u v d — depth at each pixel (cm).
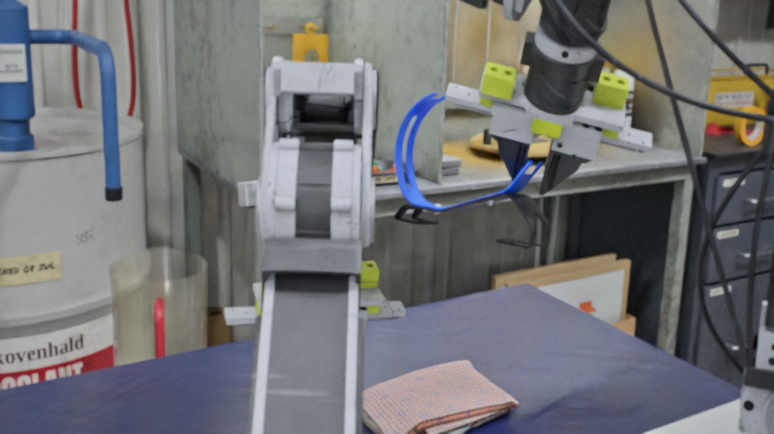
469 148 243.9
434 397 104.2
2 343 158.3
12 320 157.2
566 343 128.7
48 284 160.0
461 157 230.7
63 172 157.9
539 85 75.3
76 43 150.9
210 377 113.7
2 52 151.2
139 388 110.0
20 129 156.7
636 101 263.2
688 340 265.9
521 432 102.5
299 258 54.0
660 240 273.8
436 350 124.6
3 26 150.6
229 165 191.7
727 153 250.8
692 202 260.9
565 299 247.3
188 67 214.2
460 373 110.7
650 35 255.9
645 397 112.4
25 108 155.7
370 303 88.8
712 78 294.0
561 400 110.8
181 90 221.8
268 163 57.3
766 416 67.8
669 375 119.1
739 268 267.6
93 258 166.1
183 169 230.6
